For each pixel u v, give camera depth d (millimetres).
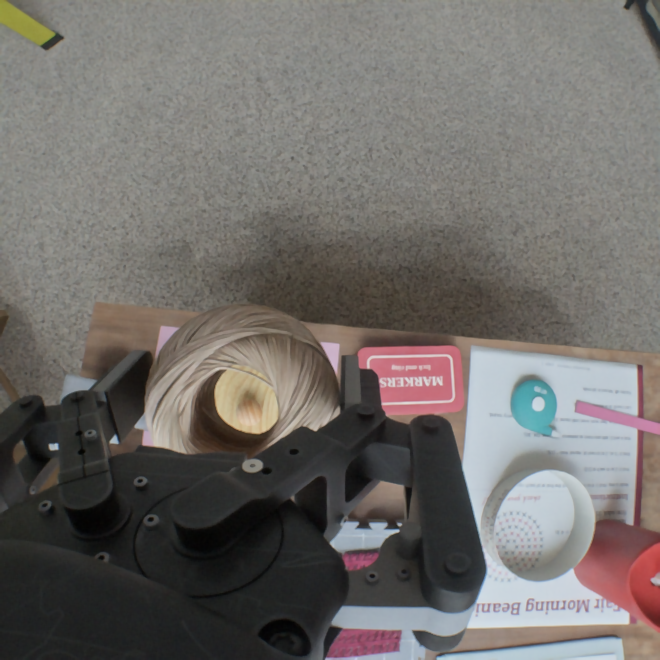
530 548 348
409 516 100
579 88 1212
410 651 303
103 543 71
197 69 1165
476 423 382
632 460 374
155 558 69
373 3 1286
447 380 372
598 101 1203
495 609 331
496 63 1226
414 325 956
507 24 1292
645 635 323
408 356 377
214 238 998
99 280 957
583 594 334
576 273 1012
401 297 974
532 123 1148
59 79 1158
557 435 369
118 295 951
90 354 387
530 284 997
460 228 1028
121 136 1082
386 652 298
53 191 1024
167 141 1075
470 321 959
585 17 1355
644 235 1057
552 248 1022
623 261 1027
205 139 1082
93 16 1262
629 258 1032
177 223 1009
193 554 70
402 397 367
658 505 360
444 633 68
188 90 1139
